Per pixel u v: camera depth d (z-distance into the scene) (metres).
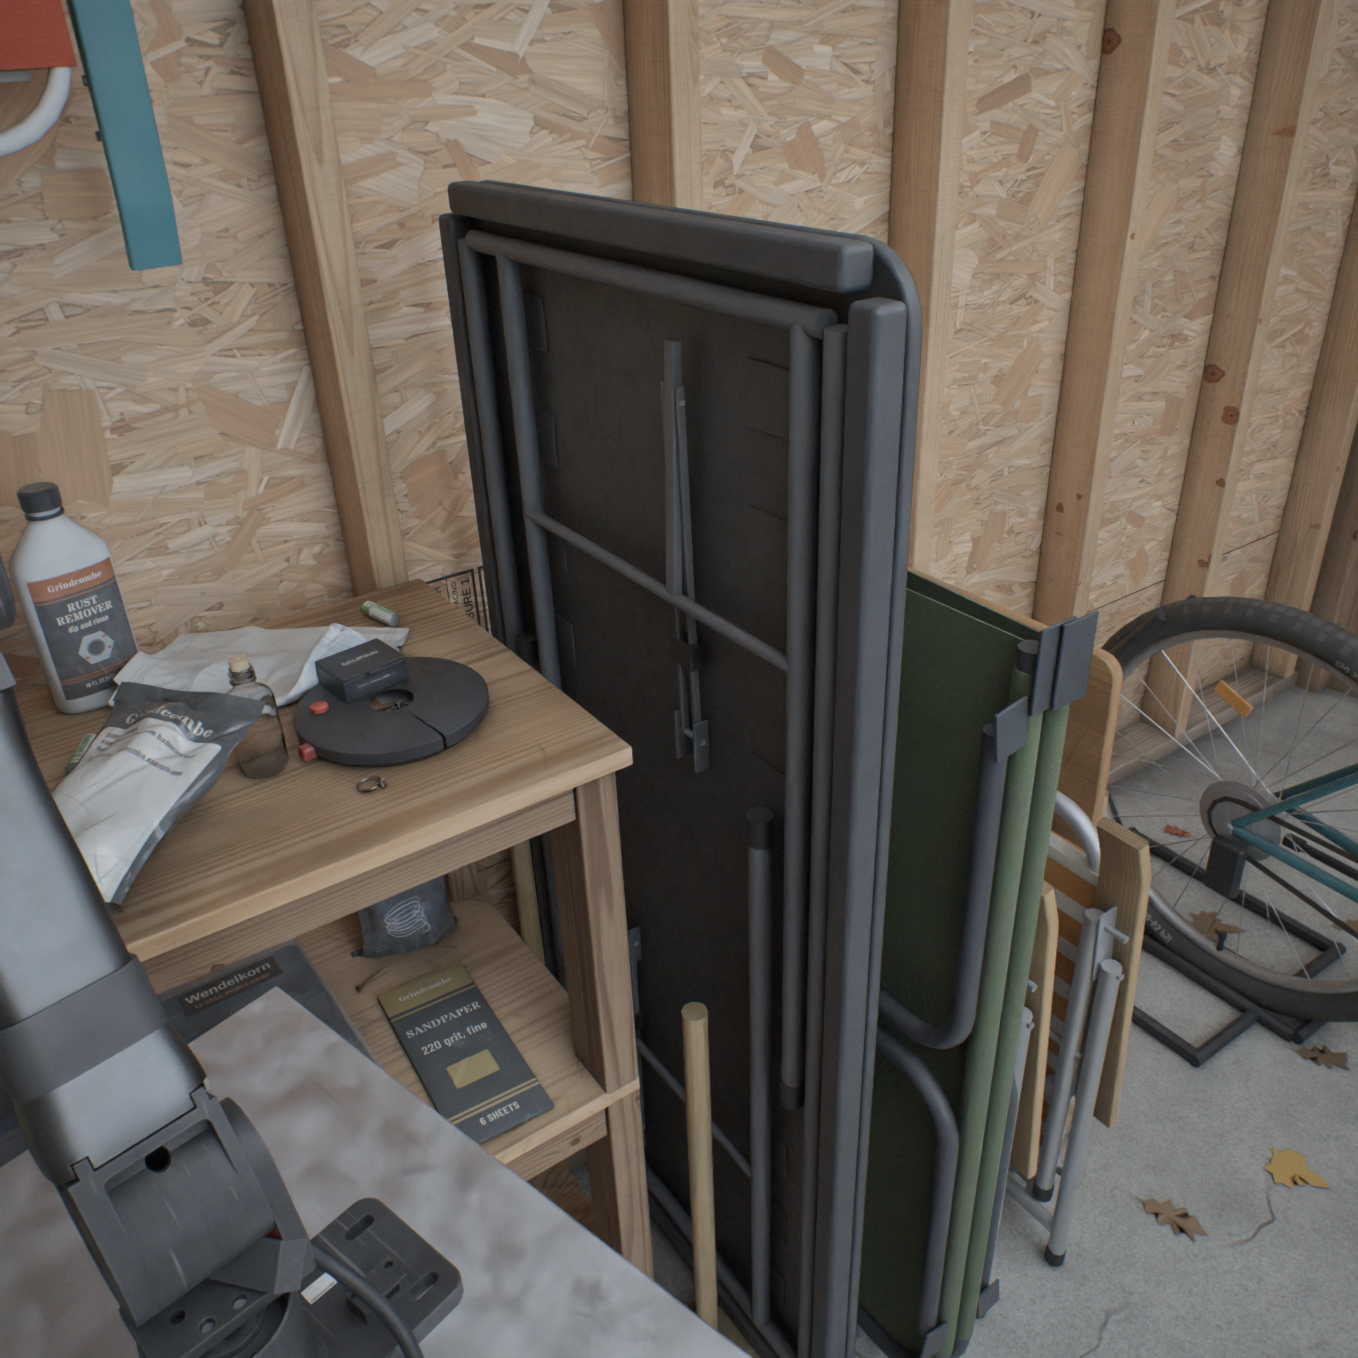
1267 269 1.950
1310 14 1.772
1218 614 1.620
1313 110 1.994
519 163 1.233
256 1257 0.456
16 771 0.420
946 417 1.765
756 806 0.990
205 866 0.824
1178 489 2.212
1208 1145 1.581
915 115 1.458
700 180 1.265
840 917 0.882
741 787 1.002
